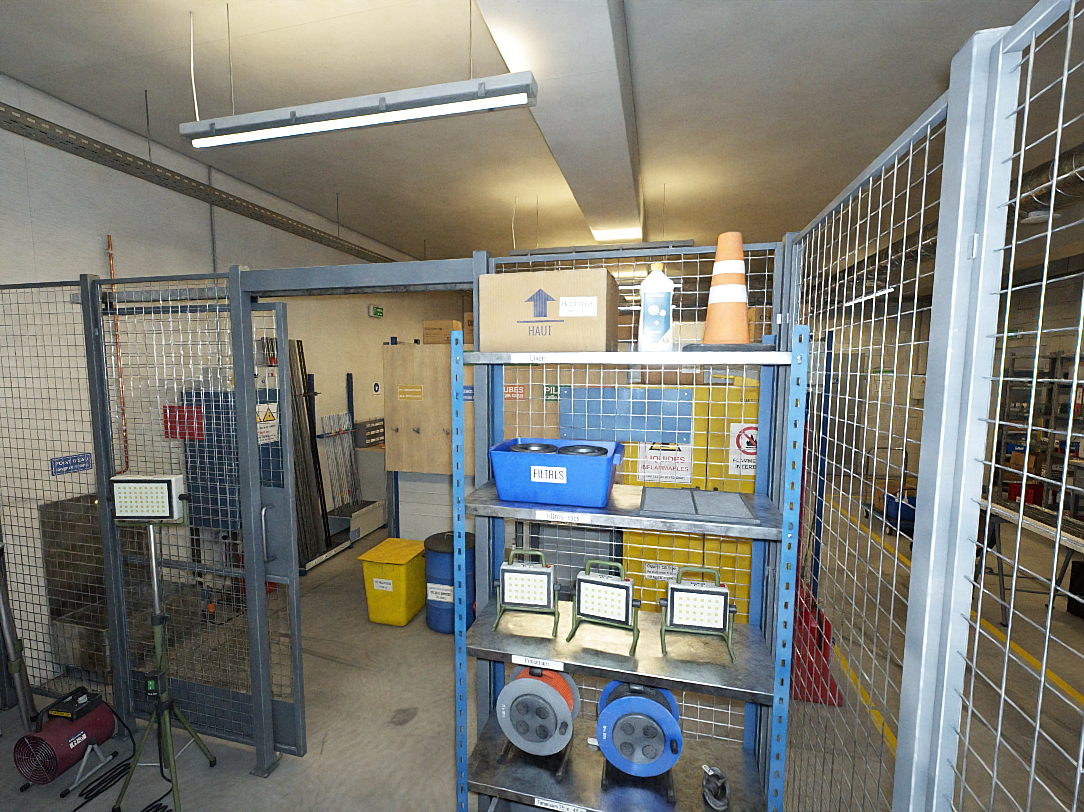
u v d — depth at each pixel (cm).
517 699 150.5
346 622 336.0
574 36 162.1
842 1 195.8
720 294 126.8
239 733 222.1
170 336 335.2
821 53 228.2
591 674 131.7
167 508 182.4
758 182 387.7
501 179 383.6
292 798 199.2
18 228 254.7
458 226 513.0
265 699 209.8
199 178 352.9
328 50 227.4
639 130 303.2
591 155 253.3
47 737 197.5
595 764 150.7
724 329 126.0
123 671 229.4
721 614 136.7
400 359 355.7
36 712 242.3
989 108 56.2
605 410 162.9
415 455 359.9
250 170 367.8
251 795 200.5
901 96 264.1
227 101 271.7
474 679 275.4
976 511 59.2
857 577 411.3
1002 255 58.2
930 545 63.2
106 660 264.9
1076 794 43.2
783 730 120.1
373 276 177.1
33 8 201.3
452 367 133.2
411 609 338.3
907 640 68.2
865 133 306.0
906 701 68.0
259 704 208.6
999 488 617.7
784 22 207.8
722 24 209.2
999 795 201.9
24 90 255.6
